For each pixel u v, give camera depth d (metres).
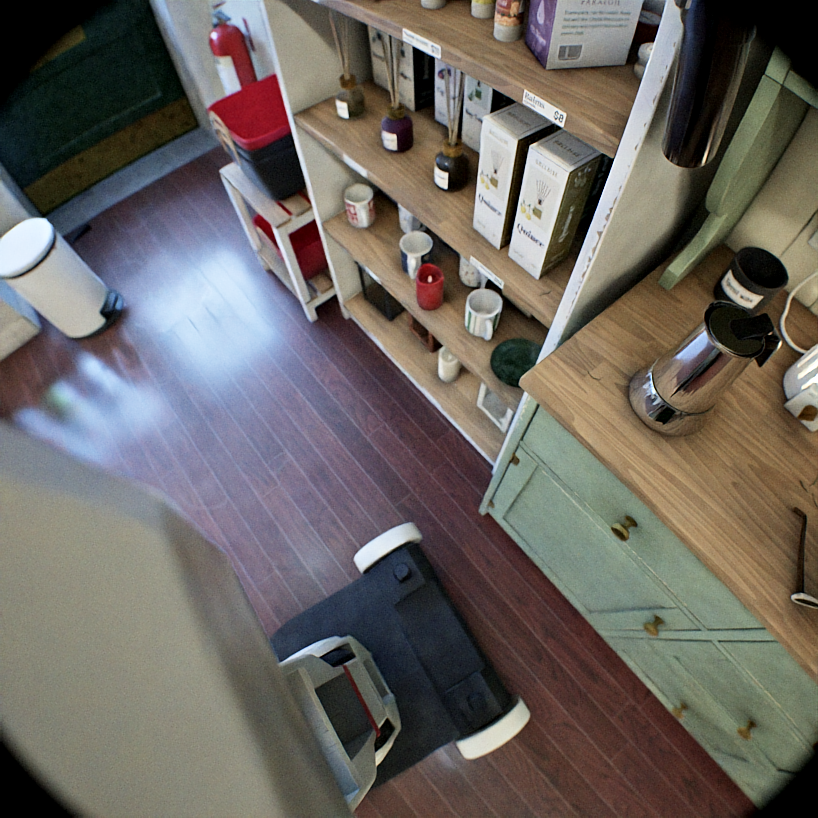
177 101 2.148
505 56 0.524
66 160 1.987
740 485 0.563
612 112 0.469
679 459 0.582
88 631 0.066
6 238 1.448
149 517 0.090
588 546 0.893
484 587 1.331
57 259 1.486
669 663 0.895
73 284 1.583
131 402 1.636
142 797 0.055
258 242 1.737
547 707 1.190
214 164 2.194
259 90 1.278
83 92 1.822
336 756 0.434
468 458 1.498
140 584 0.078
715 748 0.992
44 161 1.916
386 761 1.013
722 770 1.084
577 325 0.761
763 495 0.556
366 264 1.247
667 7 0.315
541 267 0.747
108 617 0.069
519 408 1.025
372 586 1.184
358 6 0.607
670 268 0.668
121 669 0.066
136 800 0.054
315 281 1.685
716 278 0.704
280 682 0.154
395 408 1.584
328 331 1.730
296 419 1.581
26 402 1.658
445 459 1.500
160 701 0.067
